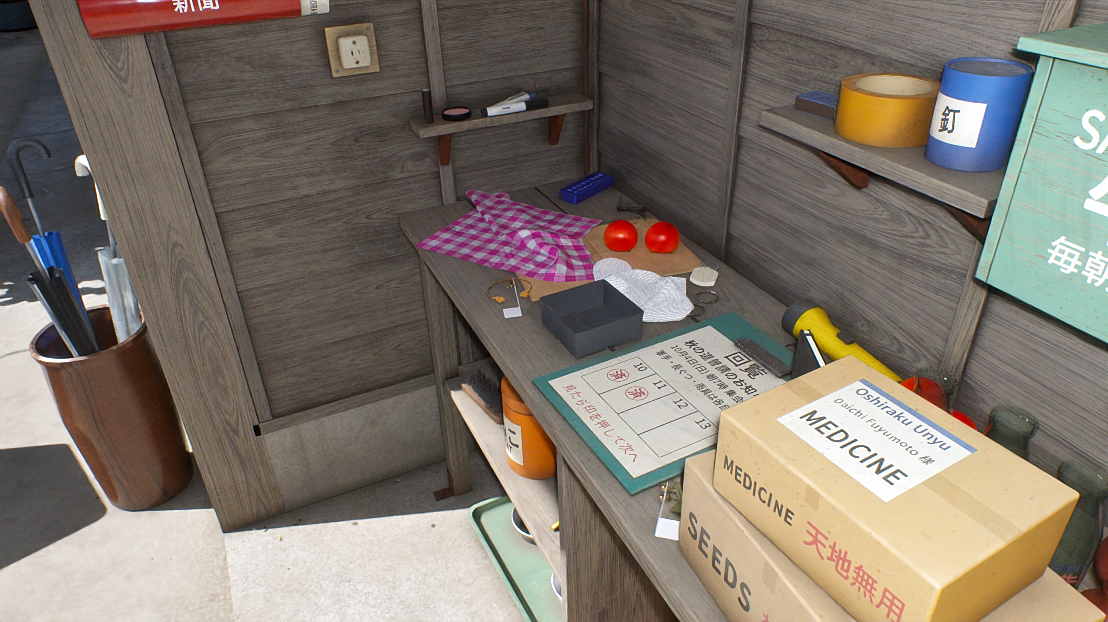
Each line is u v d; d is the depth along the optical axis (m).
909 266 0.927
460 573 1.585
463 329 1.723
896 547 0.484
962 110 0.694
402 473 1.843
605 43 1.468
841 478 0.538
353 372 1.662
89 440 1.630
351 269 1.550
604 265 1.236
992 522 0.499
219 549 1.659
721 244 1.263
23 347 2.378
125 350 1.577
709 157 1.251
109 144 1.247
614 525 0.802
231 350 1.505
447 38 1.414
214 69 1.272
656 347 1.031
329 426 1.689
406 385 1.725
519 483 1.330
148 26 1.116
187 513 1.753
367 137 1.436
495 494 1.776
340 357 1.633
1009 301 0.816
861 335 1.033
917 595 0.475
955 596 0.479
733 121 1.154
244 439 1.610
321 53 1.332
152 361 1.659
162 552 1.656
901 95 0.762
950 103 0.702
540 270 1.232
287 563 1.621
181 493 1.809
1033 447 0.833
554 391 0.957
